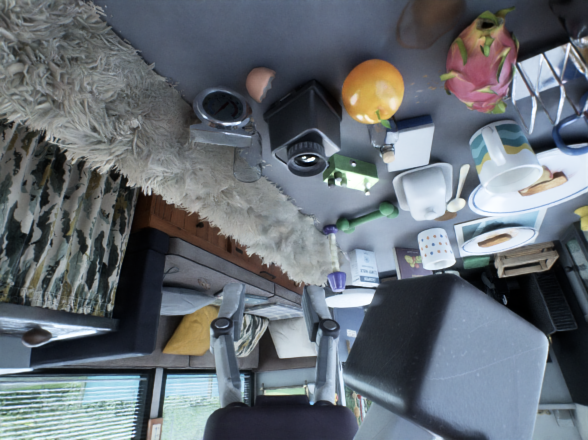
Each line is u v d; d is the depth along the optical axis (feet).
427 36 1.237
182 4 1.082
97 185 4.089
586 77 1.383
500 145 1.608
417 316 0.172
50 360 4.309
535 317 5.559
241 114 1.313
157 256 4.434
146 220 4.575
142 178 1.446
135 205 4.604
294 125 1.343
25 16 0.976
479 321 0.166
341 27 1.185
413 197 1.990
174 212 5.221
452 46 1.156
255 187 1.972
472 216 2.706
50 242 3.511
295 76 1.364
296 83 1.396
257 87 1.256
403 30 1.210
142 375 6.814
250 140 1.310
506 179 1.771
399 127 1.615
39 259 3.279
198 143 1.521
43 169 3.527
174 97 1.401
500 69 1.119
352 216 2.575
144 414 6.445
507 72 1.154
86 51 1.096
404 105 1.547
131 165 1.425
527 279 5.353
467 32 1.120
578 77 1.401
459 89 1.238
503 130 1.632
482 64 1.117
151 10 1.094
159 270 4.409
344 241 3.033
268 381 9.946
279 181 2.067
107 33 1.180
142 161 1.411
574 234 2.957
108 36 1.172
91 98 1.193
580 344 4.813
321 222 2.639
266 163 1.891
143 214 4.657
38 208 3.473
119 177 4.433
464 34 1.131
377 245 3.175
